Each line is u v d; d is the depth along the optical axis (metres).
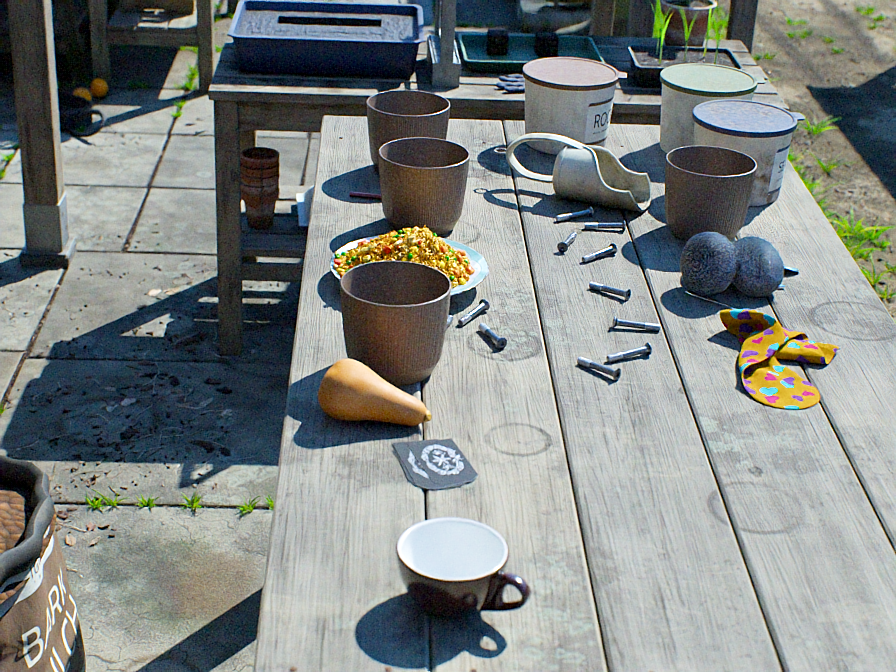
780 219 2.305
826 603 1.446
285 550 1.487
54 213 3.891
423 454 1.652
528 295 2.028
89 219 4.225
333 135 2.555
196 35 5.162
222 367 3.494
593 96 2.468
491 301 2.007
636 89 3.402
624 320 1.947
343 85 3.331
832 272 2.137
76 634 2.223
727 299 2.042
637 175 2.336
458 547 1.443
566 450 1.689
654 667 1.352
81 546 2.847
